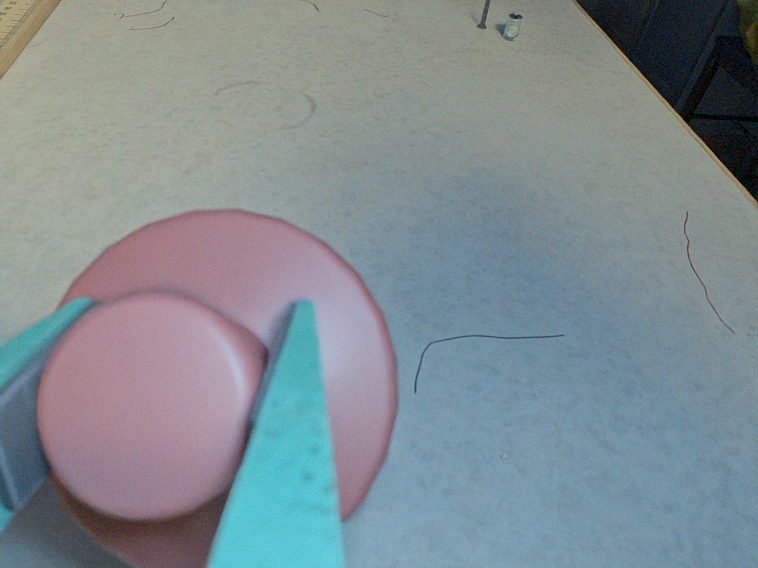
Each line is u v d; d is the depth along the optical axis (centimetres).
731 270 29.5
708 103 223.8
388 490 19.3
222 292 10.8
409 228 29.3
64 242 26.1
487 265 27.9
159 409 7.8
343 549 17.8
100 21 42.9
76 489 7.8
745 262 30.1
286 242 11.2
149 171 30.5
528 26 51.0
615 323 26.0
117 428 7.8
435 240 28.8
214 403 7.8
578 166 35.2
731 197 34.4
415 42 46.0
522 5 54.7
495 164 34.4
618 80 44.7
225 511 10.4
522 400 22.5
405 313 25.1
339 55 42.9
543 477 20.3
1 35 37.7
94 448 7.8
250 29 44.6
